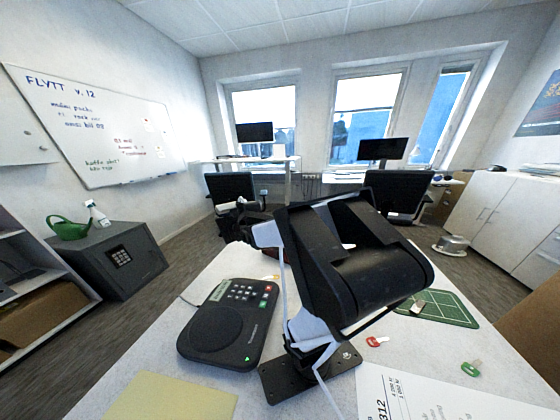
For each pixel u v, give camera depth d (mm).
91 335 1097
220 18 1758
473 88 2267
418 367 354
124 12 1577
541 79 1813
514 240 1367
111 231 1289
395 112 2574
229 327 412
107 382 351
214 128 2989
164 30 1896
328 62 2255
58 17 1199
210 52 2360
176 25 1828
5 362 910
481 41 1918
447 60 2180
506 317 900
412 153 2610
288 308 495
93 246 1113
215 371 361
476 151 2450
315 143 2803
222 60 2461
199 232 2421
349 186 2979
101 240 1159
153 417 301
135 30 1678
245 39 2111
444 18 1884
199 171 2737
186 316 484
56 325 1092
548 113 1732
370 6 1685
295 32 2021
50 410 779
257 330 409
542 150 1757
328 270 123
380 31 2024
